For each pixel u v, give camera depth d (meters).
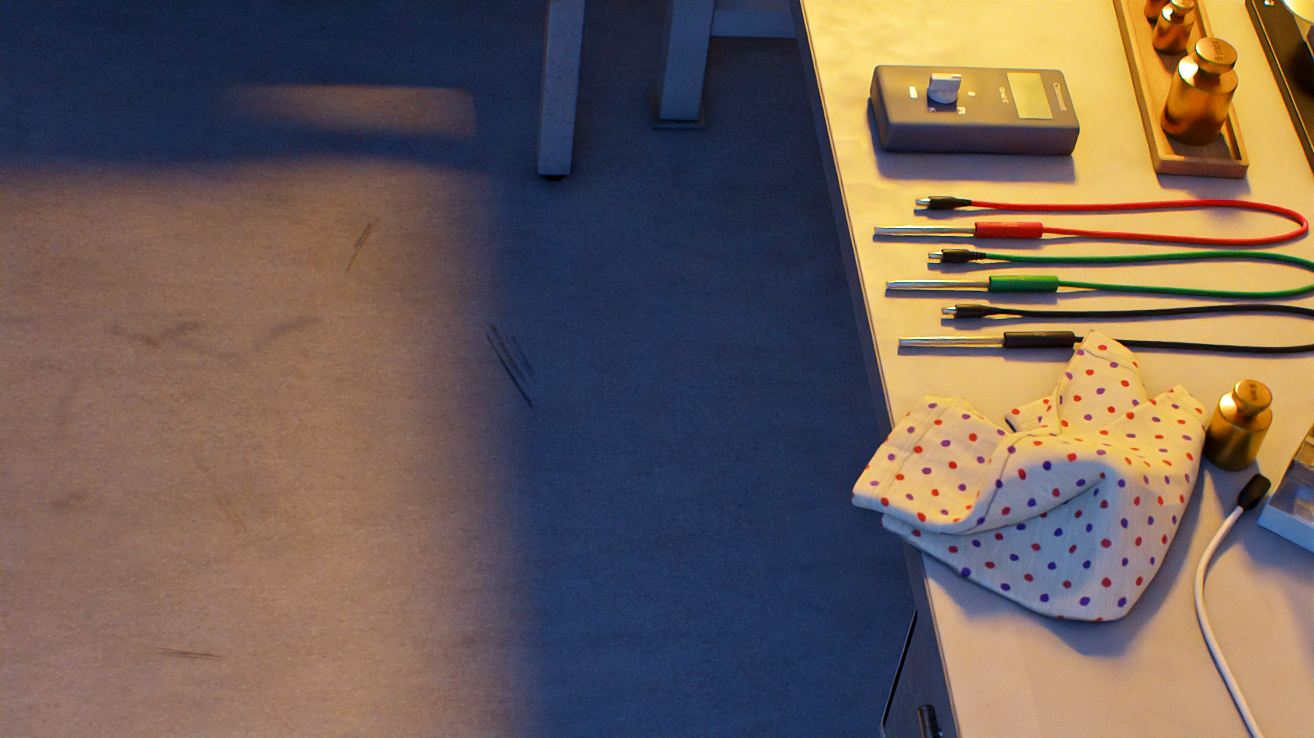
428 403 2.497
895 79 1.682
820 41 1.744
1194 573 1.460
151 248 2.577
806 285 2.712
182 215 2.618
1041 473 1.426
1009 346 1.559
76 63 2.751
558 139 2.700
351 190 2.689
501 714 2.253
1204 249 1.662
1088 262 1.631
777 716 2.306
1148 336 1.594
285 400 2.466
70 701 2.182
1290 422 1.562
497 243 2.672
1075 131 1.683
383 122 2.773
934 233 1.620
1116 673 1.397
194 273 2.563
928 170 1.669
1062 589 1.418
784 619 2.386
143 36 2.802
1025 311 1.582
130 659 2.223
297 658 2.256
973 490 1.454
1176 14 1.776
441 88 2.830
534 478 2.453
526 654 2.304
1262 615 1.446
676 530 2.439
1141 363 1.575
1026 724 1.361
